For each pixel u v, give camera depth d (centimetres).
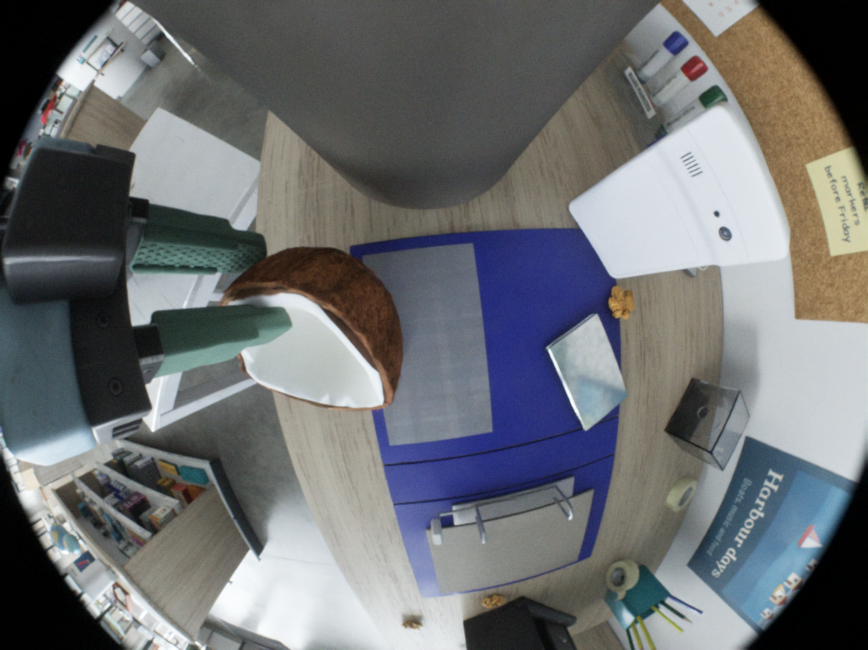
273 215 19.0
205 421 104.9
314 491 20.0
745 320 18.8
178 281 25.9
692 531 21.2
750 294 17.6
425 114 6.4
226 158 25.6
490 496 20.8
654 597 15.5
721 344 22.6
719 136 5.1
